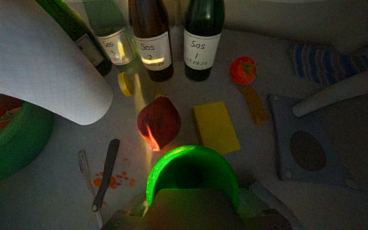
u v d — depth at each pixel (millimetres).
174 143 212
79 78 163
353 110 221
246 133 214
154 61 208
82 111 195
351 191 155
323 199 157
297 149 182
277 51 314
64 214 162
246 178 181
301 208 153
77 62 155
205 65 217
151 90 264
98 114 229
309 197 158
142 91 264
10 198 176
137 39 173
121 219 52
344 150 186
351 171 172
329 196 158
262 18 310
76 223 156
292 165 172
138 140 217
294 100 226
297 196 160
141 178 189
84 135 224
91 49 218
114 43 196
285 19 295
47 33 110
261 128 216
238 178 182
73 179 186
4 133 142
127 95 241
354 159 180
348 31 301
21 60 99
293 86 256
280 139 193
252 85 260
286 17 290
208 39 166
